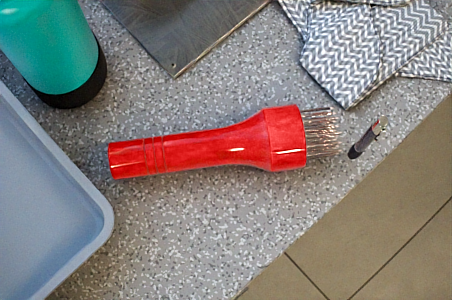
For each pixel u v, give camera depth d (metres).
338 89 0.595
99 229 0.573
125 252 0.572
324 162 0.592
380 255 1.460
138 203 0.583
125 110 0.604
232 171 0.590
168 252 0.572
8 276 0.563
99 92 0.609
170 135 0.558
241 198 0.584
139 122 0.601
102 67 0.580
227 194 0.585
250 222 0.579
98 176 0.589
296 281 1.447
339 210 1.486
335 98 0.598
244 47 0.619
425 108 0.604
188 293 0.564
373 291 1.439
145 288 0.565
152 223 0.579
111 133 0.599
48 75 0.510
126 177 0.557
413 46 0.610
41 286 0.561
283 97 0.607
